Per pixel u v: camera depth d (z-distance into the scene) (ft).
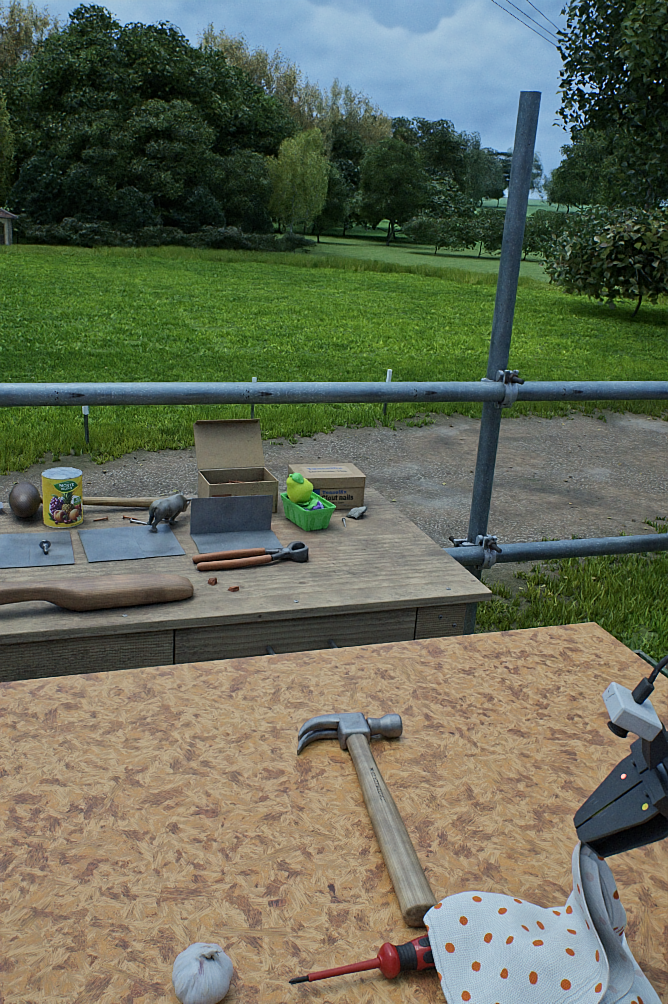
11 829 3.050
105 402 6.239
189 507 6.369
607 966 2.364
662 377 76.990
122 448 45.343
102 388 6.210
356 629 5.163
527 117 6.741
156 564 5.387
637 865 3.081
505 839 3.164
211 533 5.903
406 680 4.161
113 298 106.912
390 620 5.217
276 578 5.306
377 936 2.712
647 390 7.632
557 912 2.767
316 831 3.140
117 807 3.192
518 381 7.061
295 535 5.986
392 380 67.514
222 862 2.966
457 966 2.552
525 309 134.170
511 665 4.361
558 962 2.443
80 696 3.856
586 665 4.410
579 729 3.863
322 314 106.396
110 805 3.199
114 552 5.499
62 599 4.681
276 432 50.923
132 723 3.690
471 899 2.722
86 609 4.721
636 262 120.570
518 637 4.648
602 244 120.983
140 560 5.428
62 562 5.307
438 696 4.045
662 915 2.869
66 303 100.520
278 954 2.625
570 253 127.477
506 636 4.650
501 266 7.120
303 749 3.595
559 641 4.635
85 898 2.780
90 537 5.704
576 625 4.826
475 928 2.639
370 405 59.173
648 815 2.250
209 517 5.869
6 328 79.829
